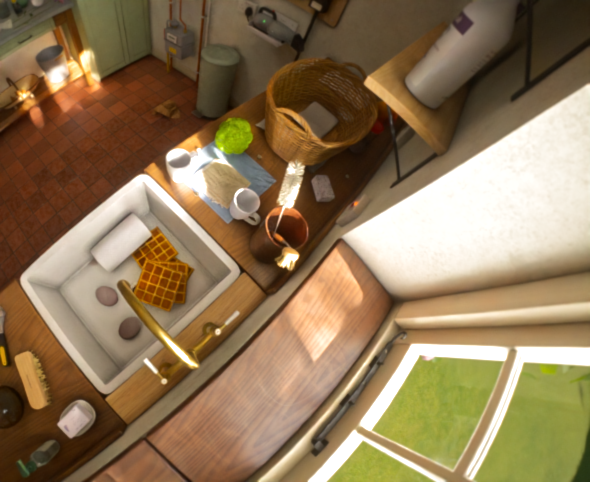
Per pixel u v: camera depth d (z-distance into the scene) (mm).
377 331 537
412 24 651
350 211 600
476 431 197
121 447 517
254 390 500
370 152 927
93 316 996
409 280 475
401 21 678
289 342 525
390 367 453
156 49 2170
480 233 270
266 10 1063
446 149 320
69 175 1892
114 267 978
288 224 726
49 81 1989
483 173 222
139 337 981
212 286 1033
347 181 882
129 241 947
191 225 830
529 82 153
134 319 962
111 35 1777
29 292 768
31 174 1896
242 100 1938
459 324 339
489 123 223
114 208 877
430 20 580
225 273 869
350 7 801
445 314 365
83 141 1974
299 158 812
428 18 581
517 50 236
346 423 435
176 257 1059
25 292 771
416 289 469
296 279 647
